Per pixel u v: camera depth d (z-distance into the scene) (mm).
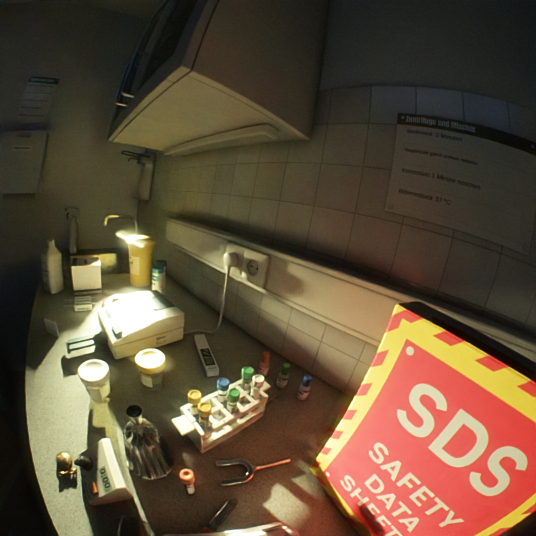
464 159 261
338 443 223
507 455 52
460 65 210
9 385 672
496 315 242
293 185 515
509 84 147
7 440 152
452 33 185
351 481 184
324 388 466
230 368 492
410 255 354
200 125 471
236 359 529
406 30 256
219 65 253
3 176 539
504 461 51
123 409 300
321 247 480
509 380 78
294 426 351
